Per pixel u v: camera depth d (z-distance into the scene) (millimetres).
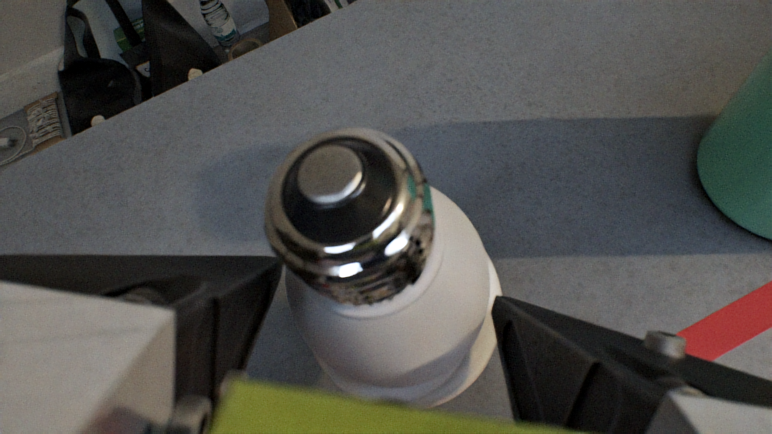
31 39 1151
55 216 272
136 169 277
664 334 80
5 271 57
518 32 277
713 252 209
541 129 247
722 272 205
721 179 201
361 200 63
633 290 207
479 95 262
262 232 247
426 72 275
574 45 267
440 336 91
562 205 228
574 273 214
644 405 54
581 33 270
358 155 65
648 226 218
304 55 295
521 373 93
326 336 90
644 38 262
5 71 1184
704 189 215
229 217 254
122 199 270
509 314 103
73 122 1154
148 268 74
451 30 285
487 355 124
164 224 258
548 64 264
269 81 290
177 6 1221
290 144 268
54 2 1110
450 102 263
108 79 1178
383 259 66
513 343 100
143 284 65
